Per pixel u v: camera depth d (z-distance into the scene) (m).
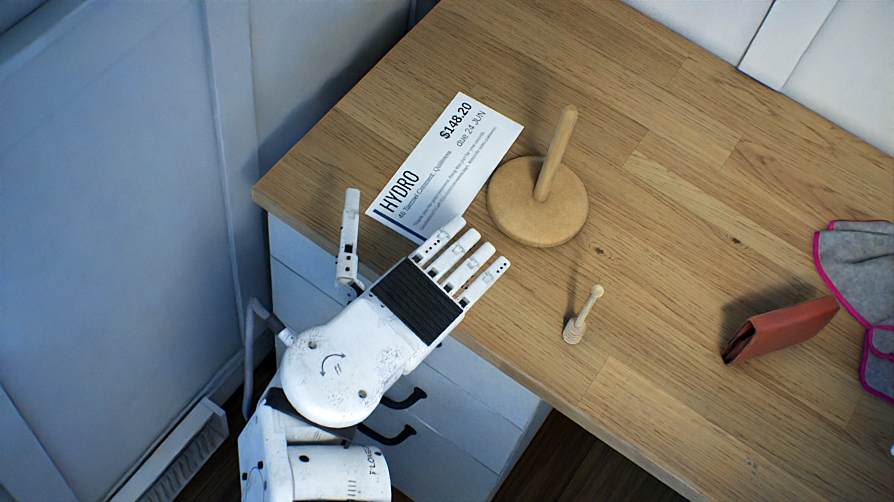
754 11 1.231
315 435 0.760
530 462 1.775
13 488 1.231
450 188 1.144
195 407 1.628
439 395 1.267
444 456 1.412
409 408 1.361
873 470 1.033
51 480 1.315
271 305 1.719
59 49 0.838
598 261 1.121
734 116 1.259
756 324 1.003
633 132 1.225
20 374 1.109
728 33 1.278
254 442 0.744
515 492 1.743
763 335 1.008
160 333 1.378
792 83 1.274
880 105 1.219
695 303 1.109
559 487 1.758
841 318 1.124
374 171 1.145
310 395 0.735
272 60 1.208
